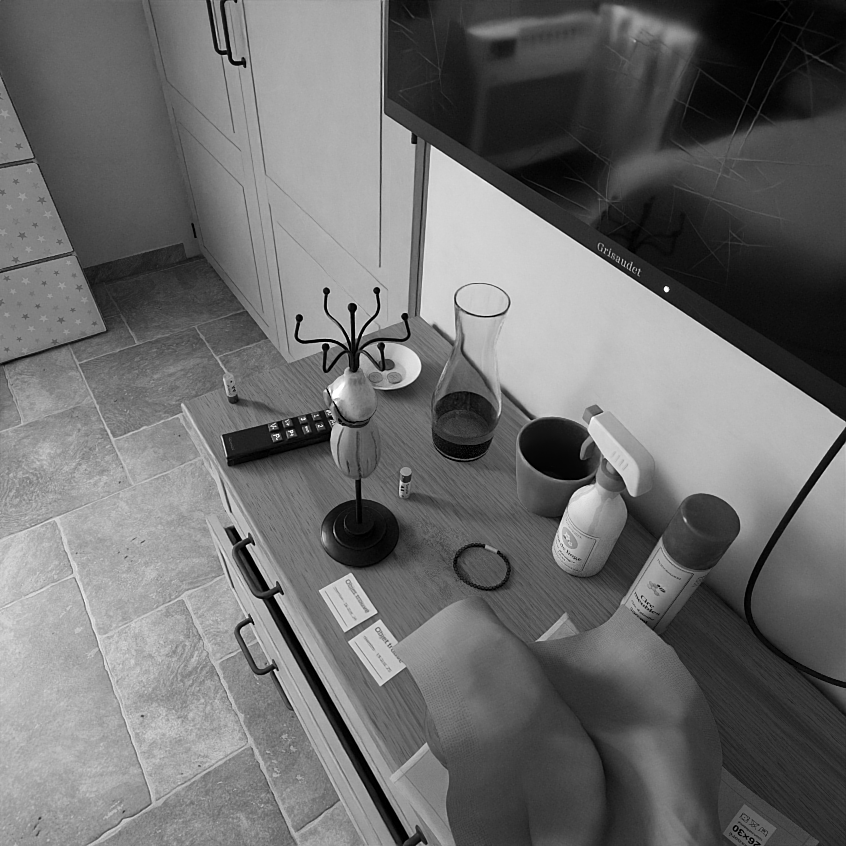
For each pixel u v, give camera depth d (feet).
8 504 5.679
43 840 3.973
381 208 3.864
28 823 4.030
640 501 2.703
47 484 5.856
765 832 1.891
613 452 2.048
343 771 2.704
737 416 2.123
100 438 6.280
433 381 3.196
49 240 6.654
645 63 1.384
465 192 2.889
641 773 1.720
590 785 1.752
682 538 1.905
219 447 2.809
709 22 1.238
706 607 2.405
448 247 3.178
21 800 4.115
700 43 1.268
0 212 6.315
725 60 1.241
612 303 2.398
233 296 8.043
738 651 2.289
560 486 2.410
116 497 5.803
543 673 1.793
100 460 6.089
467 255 3.068
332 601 2.326
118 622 4.983
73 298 7.014
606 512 2.200
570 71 1.557
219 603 5.144
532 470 2.425
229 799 4.189
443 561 2.475
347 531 2.451
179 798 4.176
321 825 4.118
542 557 2.515
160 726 4.474
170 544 5.496
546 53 1.597
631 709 1.929
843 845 1.883
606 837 1.749
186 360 7.152
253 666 3.329
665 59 1.342
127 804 4.135
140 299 7.884
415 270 3.870
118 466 6.051
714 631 2.338
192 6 5.154
